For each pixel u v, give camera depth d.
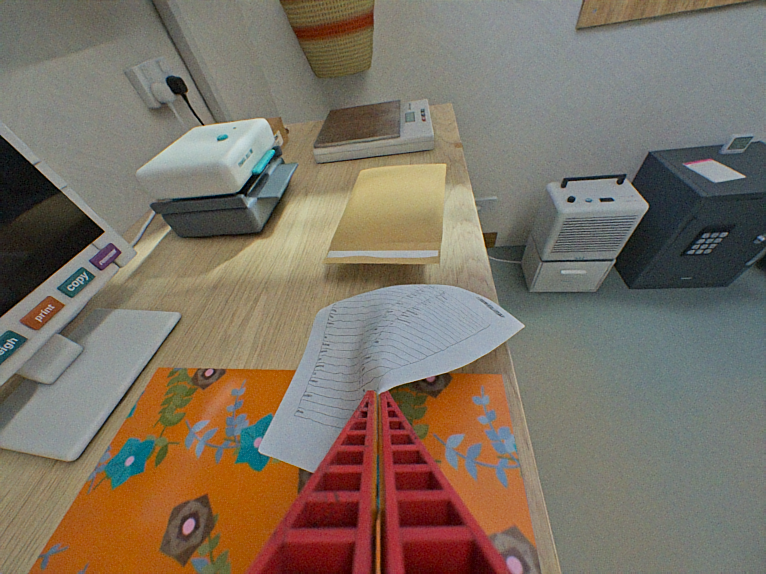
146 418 0.303
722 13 0.898
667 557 0.785
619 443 0.969
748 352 1.099
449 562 0.053
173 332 0.380
